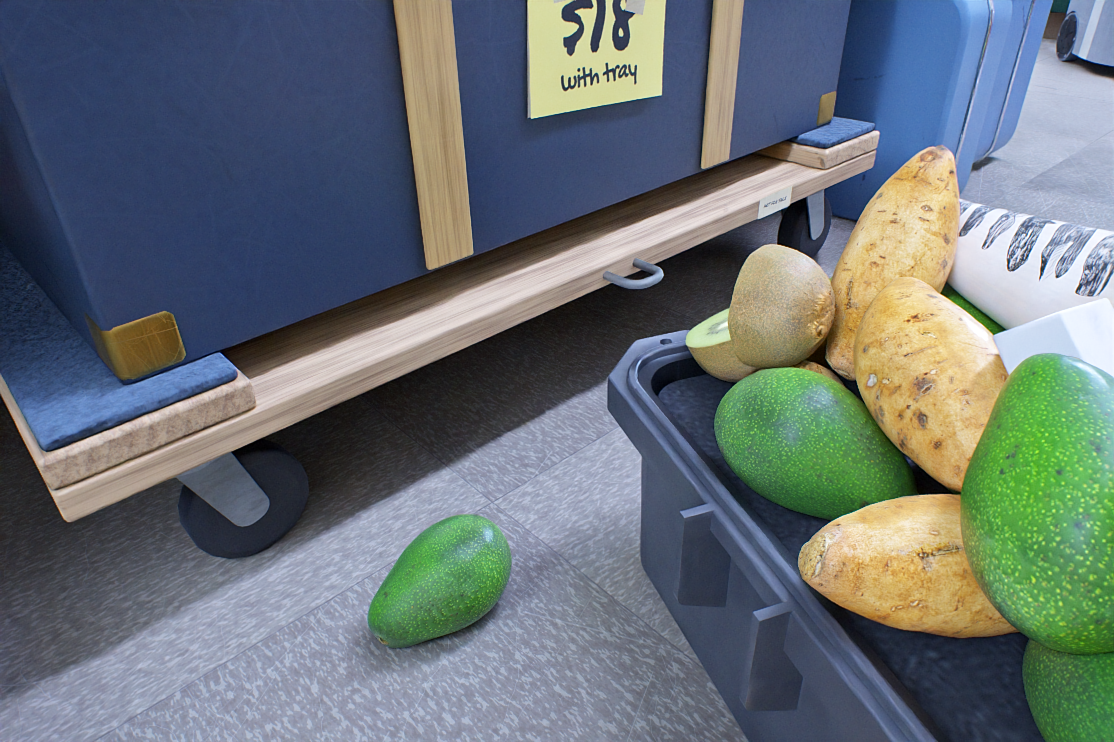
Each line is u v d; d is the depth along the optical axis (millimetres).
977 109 860
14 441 596
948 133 830
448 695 395
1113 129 1255
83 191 333
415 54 413
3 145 366
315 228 416
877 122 869
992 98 1008
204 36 343
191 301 384
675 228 605
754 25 618
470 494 528
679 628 427
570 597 448
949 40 783
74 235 337
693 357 423
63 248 351
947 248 351
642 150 580
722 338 388
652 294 784
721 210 637
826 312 338
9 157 367
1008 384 233
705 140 623
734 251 872
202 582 466
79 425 351
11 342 420
